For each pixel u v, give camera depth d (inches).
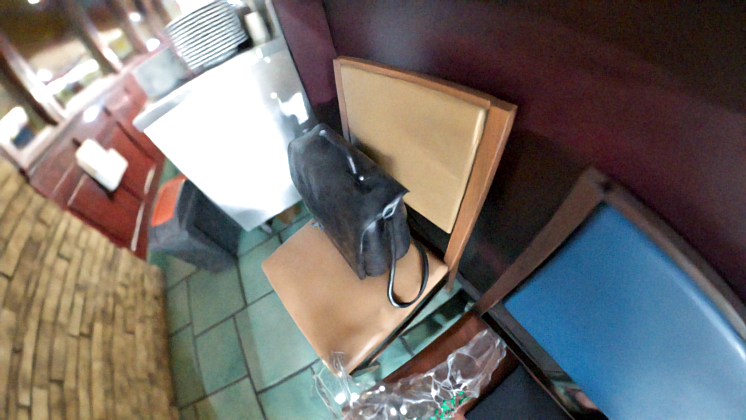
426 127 15.76
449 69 15.31
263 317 39.82
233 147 32.17
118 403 18.30
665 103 5.39
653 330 6.63
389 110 17.48
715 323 4.12
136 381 24.61
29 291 11.99
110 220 36.39
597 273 8.81
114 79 46.11
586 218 8.87
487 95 12.28
